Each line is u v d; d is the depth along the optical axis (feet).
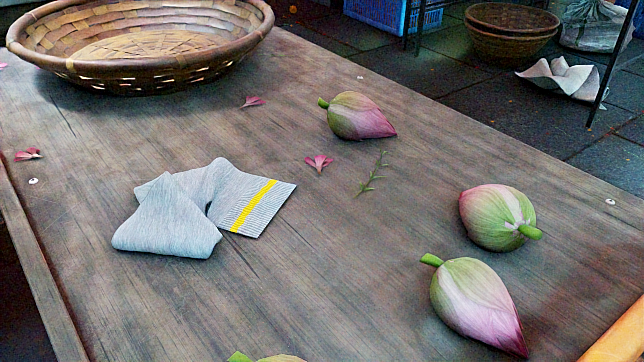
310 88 2.080
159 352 1.016
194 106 1.929
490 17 8.716
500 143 1.728
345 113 1.647
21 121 1.811
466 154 1.665
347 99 1.653
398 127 1.813
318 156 1.623
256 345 1.034
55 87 2.053
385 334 1.061
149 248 1.224
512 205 1.193
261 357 1.010
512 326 1.001
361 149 1.682
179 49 2.382
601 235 1.335
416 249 1.280
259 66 2.268
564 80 6.880
